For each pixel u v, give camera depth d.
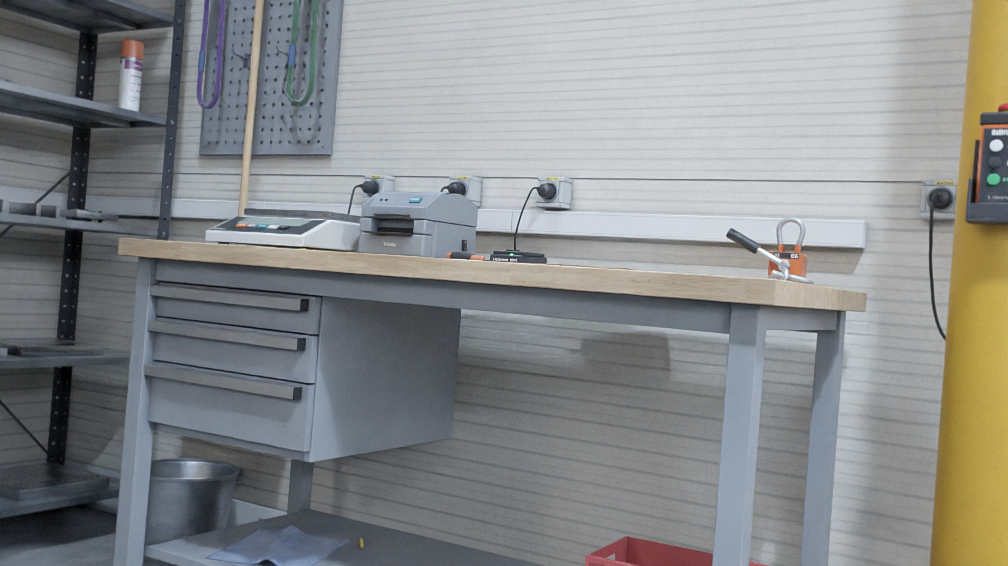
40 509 2.844
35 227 3.265
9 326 3.302
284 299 2.039
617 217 2.392
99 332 3.419
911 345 2.080
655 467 2.359
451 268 1.789
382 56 2.834
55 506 2.884
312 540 2.433
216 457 3.107
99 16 3.139
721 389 2.284
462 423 2.643
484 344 2.619
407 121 2.780
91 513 3.310
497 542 2.573
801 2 2.228
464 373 2.646
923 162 2.082
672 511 2.332
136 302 2.265
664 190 2.375
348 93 2.893
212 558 2.228
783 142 2.234
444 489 2.664
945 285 2.050
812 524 2.016
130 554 2.251
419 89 2.762
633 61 2.431
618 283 1.619
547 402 2.514
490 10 2.652
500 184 2.613
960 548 1.652
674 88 2.374
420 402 2.358
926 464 2.056
